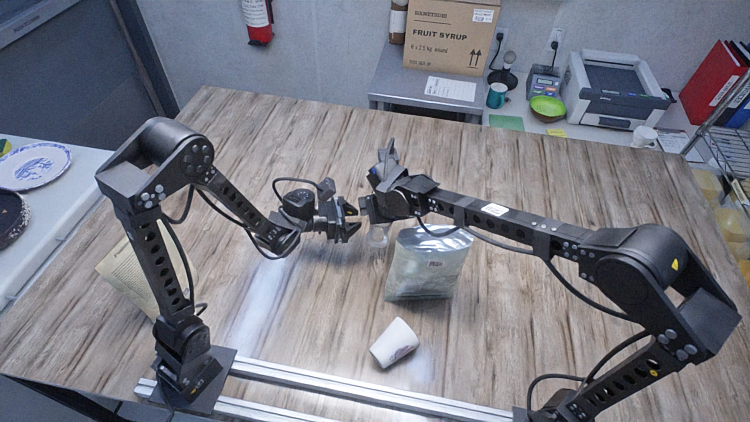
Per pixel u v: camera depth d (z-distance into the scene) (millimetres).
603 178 1372
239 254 1109
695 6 1741
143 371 895
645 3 1766
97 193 1323
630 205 1294
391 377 909
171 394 833
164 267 621
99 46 2104
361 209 933
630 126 1759
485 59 1715
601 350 971
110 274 794
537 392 901
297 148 1408
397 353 891
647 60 1946
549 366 940
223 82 2487
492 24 1602
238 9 2114
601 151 1467
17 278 1093
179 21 2227
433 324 997
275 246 888
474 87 1725
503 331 993
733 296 1086
